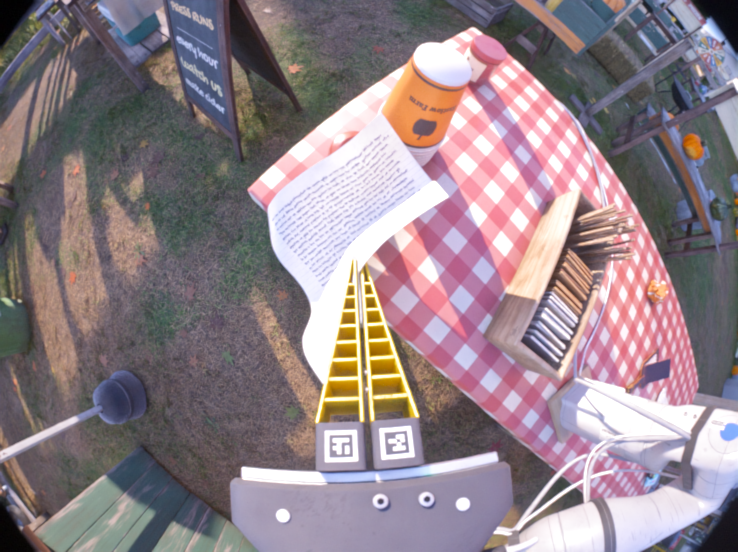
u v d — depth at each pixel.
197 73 0.817
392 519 0.080
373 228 0.195
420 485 0.089
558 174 0.406
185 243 1.143
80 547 0.287
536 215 0.389
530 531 0.193
